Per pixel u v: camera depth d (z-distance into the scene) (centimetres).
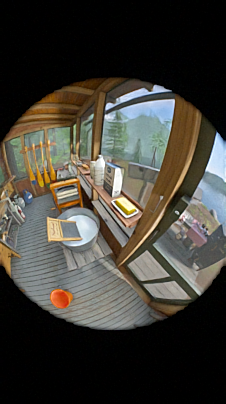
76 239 81.7
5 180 107.2
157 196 33.3
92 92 41.8
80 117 101.1
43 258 98.4
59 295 58.1
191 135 13.6
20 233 115.3
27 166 153.1
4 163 92.5
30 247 103.4
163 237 164.4
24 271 64.5
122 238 74.7
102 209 102.3
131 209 46.1
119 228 83.4
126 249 71.1
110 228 82.3
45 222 157.7
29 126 93.4
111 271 107.4
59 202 96.9
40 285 60.7
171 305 33.3
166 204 30.6
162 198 30.0
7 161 100.4
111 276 101.1
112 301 68.7
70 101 58.9
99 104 43.3
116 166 50.5
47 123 120.8
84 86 31.1
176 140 18.6
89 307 56.7
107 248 96.9
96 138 66.7
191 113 9.1
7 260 43.6
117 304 65.1
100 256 87.6
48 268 88.5
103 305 62.4
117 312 54.1
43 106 45.5
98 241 103.0
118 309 58.2
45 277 74.8
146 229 43.9
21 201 160.1
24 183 174.7
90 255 86.7
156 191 33.1
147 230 43.4
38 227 143.0
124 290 83.5
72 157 225.2
